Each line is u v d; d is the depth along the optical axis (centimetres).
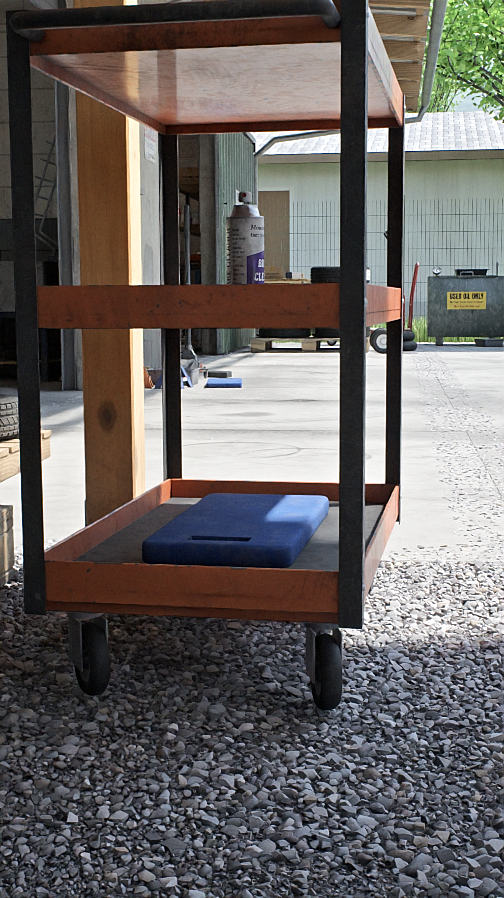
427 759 140.6
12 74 150.3
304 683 170.0
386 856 115.8
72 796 130.0
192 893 108.4
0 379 832.4
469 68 1816.2
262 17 136.9
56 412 582.3
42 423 530.1
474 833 121.8
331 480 357.9
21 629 196.9
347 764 139.3
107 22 139.6
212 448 437.0
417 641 190.7
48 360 800.6
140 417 235.9
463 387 732.1
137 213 231.4
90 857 116.9
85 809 128.1
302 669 175.3
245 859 115.2
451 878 111.5
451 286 1382.0
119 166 223.9
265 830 121.6
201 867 113.6
